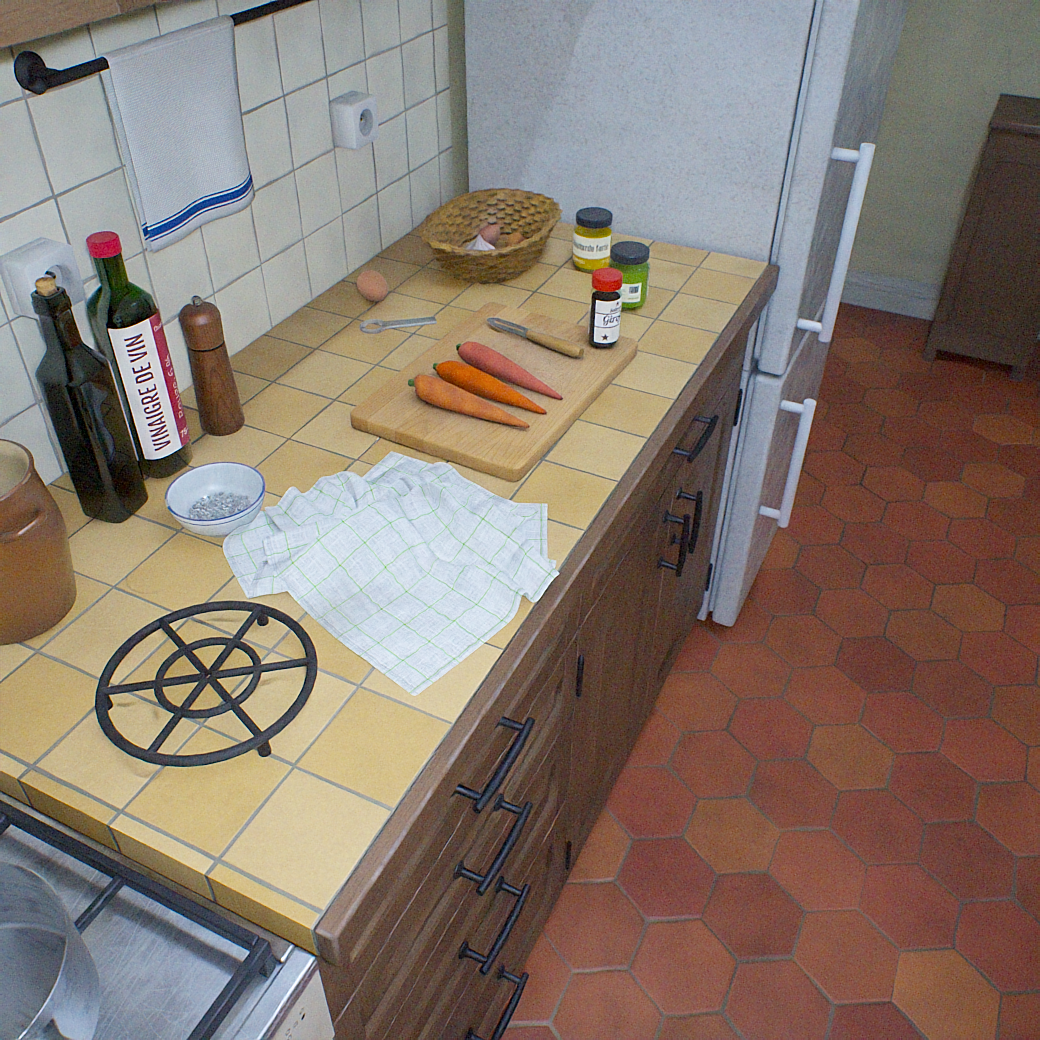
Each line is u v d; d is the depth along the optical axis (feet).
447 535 3.492
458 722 2.944
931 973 5.359
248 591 3.377
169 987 2.423
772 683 6.961
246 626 3.149
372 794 2.750
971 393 9.960
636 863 5.865
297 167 4.656
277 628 3.247
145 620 3.273
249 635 3.222
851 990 5.285
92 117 3.545
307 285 4.989
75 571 3.459
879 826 6.068
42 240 3.464
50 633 3.225
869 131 6.205
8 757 2.842
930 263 10.878
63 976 2.048
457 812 3.344
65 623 3.261
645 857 5.896
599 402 4.325
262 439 4.093
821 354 7.330
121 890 2.622
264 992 2.393
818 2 4.686
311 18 4.449
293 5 4.086
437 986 3.733
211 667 3.009
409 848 2.712
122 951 2.493
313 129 4.683
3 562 2.958
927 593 7.683
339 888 2.529
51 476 3.842
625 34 5.127
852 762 6.438
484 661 3.138
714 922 5.580
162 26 3.711
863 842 5.981
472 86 5.671
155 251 3.778
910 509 8.497
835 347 10.675
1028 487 8.748
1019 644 7.265
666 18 4.993
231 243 4.393
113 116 3.469
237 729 2.924
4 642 3.158
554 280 5.256
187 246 4.153
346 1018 2.943
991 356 10.113
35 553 3.028
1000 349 10.032
